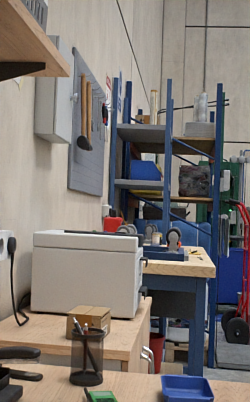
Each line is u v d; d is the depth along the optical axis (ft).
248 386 4.138
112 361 4.411
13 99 5.510
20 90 5.731
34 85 6.246
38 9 3.376
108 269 5.642
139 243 6.589
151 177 12.688
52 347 4.458
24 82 5.861
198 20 36.171
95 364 3.950
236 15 35.869
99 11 10.529
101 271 5.649
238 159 25.069
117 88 12.605
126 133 13.347
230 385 4.138
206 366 14.986
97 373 4.040
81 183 8.994
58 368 4.338
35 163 6.398
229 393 3.947
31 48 3.448
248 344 17.264
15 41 3.321
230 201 17.466
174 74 34.660
